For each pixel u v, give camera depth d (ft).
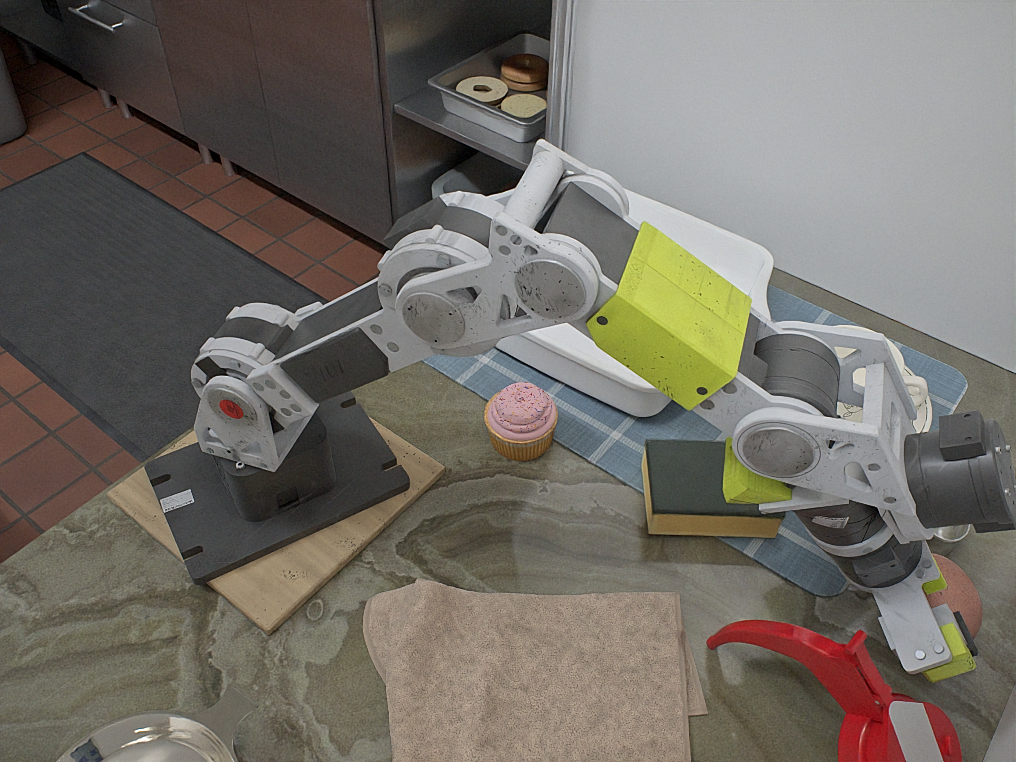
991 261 2.636
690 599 2.216
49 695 2.019
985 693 2.059
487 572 2.260
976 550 2.331
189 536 2.246
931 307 2.842
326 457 2.269
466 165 7.049
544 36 6.512
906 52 2.457
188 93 7.709
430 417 2.621
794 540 2.332
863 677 1.771
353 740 1.960
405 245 1.587
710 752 1.954
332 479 2.343
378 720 1.991
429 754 1.912
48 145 8.832
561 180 1.596
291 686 2.043
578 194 1.564
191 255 7.631
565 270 1.437
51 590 2.204
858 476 1.633
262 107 7.099
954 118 2.475
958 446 1.550
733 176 3.032
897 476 1.520
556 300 1.487
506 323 1.582
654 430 2.588
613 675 2.057
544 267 1.447
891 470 1.512
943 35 2.375
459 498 2.419
